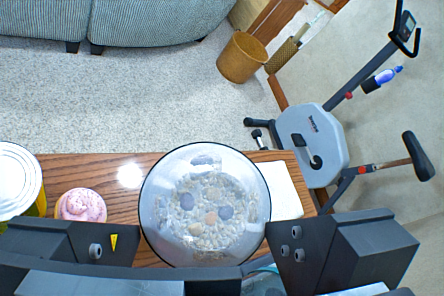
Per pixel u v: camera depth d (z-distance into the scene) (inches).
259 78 87.32
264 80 88.49
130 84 56.01
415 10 44.87
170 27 55.36
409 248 2.30
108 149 45.56
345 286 2.45
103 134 46.48
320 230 3.19
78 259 2.82
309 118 58.22
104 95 50.86
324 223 3.08
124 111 51.60
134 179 13.29
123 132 49.05
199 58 74.79
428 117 44.63
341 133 52.90
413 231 37.90
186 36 63.26
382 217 2.79
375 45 54.75
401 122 50.14
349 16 60.34
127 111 52.00
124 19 46.66
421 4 43.42
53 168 11.21
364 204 57.93
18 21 37.67
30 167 7.35
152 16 49.18
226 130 64.82
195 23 60.14
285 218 17.22
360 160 59.50
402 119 49.91
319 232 3.21
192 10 54.19
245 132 68.35
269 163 19.00
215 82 72.70
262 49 76.86
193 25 60.41
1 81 39.50
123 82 55.23
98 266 2.04
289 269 4.32
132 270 2.03
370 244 2.41
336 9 272.70
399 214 49.72
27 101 40.90
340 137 52.13
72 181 11.44
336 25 64.22
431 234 30.73
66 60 49.81
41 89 43.57
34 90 42.65
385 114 53.59
